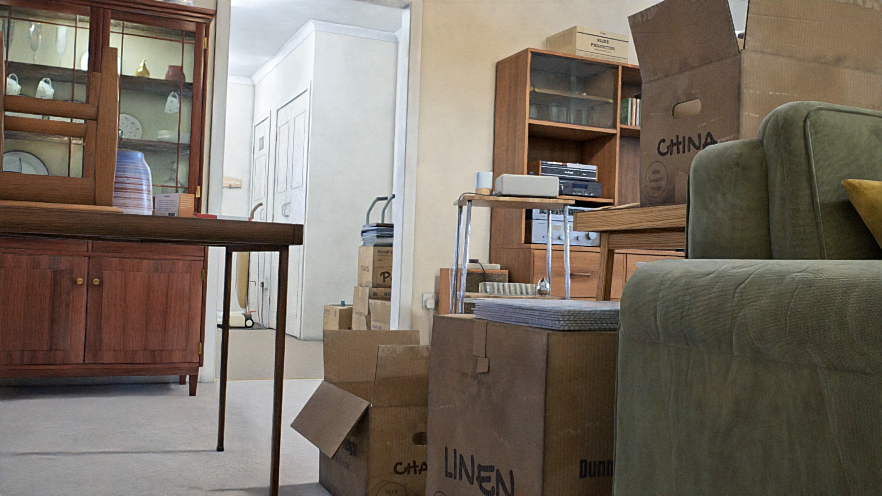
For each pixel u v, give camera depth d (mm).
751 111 1547
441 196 4613
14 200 1805
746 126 1542
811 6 1591
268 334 6948
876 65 1673
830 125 1145
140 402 3446
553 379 1345
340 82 6668
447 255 4624
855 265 898
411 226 4520
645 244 1831
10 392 3576
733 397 1008
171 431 2888
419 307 4552
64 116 1849
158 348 3571
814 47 1605
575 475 1359
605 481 1382
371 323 5053
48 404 3322
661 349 1136
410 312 4511
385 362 1915
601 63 4614
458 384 1620
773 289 956
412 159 4529
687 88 1675
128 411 3234
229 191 8612
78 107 1862
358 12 6297
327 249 6607
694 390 1070
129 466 2382
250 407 3423
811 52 1604
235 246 2509
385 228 5674
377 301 4924
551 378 1344
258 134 8455
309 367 4823
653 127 1771
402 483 1951
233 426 3015
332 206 6628
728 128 1562
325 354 2309
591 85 4895
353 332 2359
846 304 859
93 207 1858
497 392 1479
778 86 1573
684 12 1638
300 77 6951
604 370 1386
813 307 895
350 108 6699
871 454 830
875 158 1150
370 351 2365
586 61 4574
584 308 1427
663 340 1126
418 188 4558
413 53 4543
